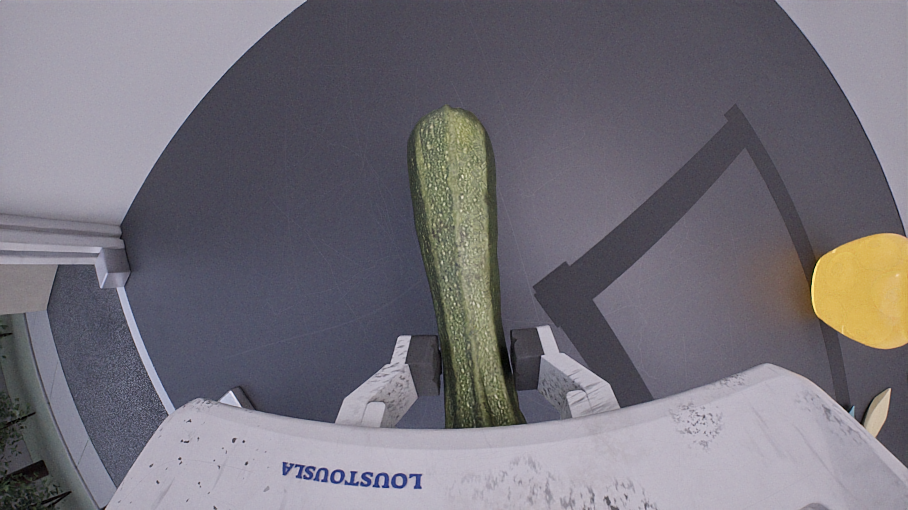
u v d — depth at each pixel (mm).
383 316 198
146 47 131
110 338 1182
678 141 180
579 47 189
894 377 131
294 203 207
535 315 189
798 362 161
